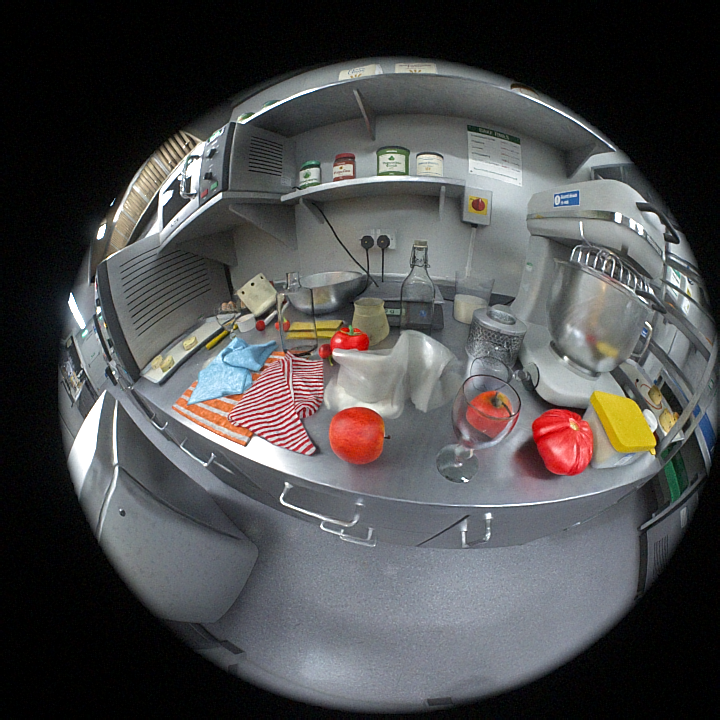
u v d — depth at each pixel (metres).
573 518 0.296
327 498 0.291
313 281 0.686
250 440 0.249
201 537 0.354
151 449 0.449
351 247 0.684
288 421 0.275
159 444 1.026
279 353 0.424
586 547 0.532
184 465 0.961
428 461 0.237
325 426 0.277
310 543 0.774
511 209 0.458
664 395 0.593
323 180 0.486
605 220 0.102
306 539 0.788
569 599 0.303
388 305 0.530
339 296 0.547
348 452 0.197
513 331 0.323
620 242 0.099
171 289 0.463
